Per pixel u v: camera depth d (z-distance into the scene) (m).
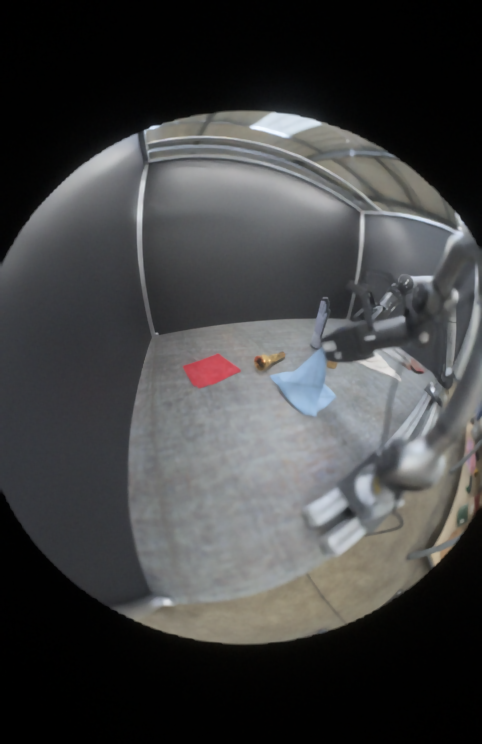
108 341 0.300
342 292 1.088
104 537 0.086
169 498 0.230
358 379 0.538
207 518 0.209
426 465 0.095
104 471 0.177
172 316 0.797
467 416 0.051
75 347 0.170
